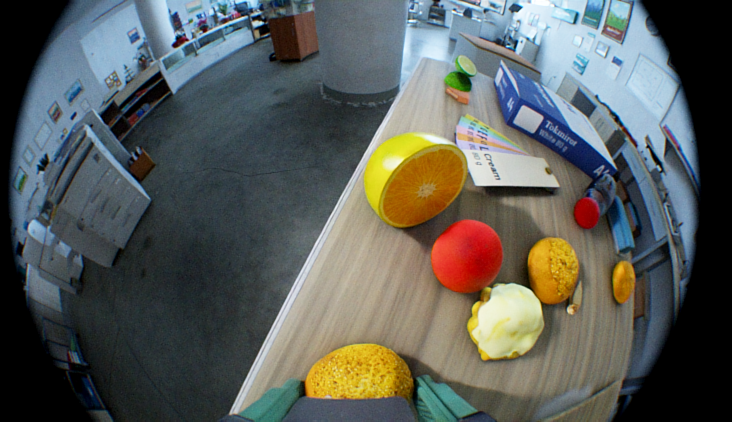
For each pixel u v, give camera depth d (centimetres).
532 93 23.9
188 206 122.7
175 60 313.9
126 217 97.5
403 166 11.7
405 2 110.7
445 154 12.0
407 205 14.3
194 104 223.7
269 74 247.1
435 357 11.0
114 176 78.4
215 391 55.0
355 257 15.8
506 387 8.0
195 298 86.2
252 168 141.0
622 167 76.8
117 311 63.4
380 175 12.5
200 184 134.4
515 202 18.2
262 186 131.3
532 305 9.3
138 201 107.7
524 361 9.0
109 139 94.2
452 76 31.6
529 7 262.9
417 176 12.6
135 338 57.4
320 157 144.6
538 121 22.3
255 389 9.3
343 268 15.3
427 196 14.4
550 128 21.5
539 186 17.7
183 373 56.0
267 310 87.4
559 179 20.1
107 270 80.6
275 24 214.2
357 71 157.0
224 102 209.9
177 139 175.3
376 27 121.5
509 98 25.9
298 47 242.9
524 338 8.5
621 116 70.8
